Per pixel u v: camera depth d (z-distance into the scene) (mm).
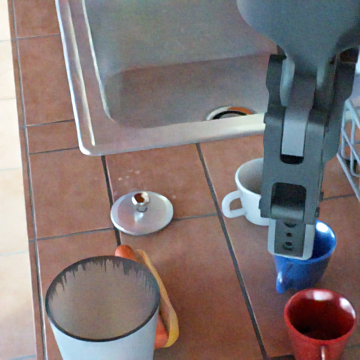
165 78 1463
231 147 1075
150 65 1489
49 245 959
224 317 880
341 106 414
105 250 952
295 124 376
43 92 1168
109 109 1404
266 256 940
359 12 375
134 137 1090
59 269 933
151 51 1477
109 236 967
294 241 440
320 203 998
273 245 456
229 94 1425
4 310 2073
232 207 997
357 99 1136
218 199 1007
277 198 408
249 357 844
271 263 932
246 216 973
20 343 2001
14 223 2286
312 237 445
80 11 1310
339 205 995
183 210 995
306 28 380
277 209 406
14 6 1328
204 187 1023
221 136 1086
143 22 1444
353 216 982
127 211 984
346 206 994
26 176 1046
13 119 2611
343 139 997
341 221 976
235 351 849
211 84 1447
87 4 1381
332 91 416
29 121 1122
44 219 989
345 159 1053
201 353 848
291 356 845
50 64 1215
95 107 1137
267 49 1506
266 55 1504
